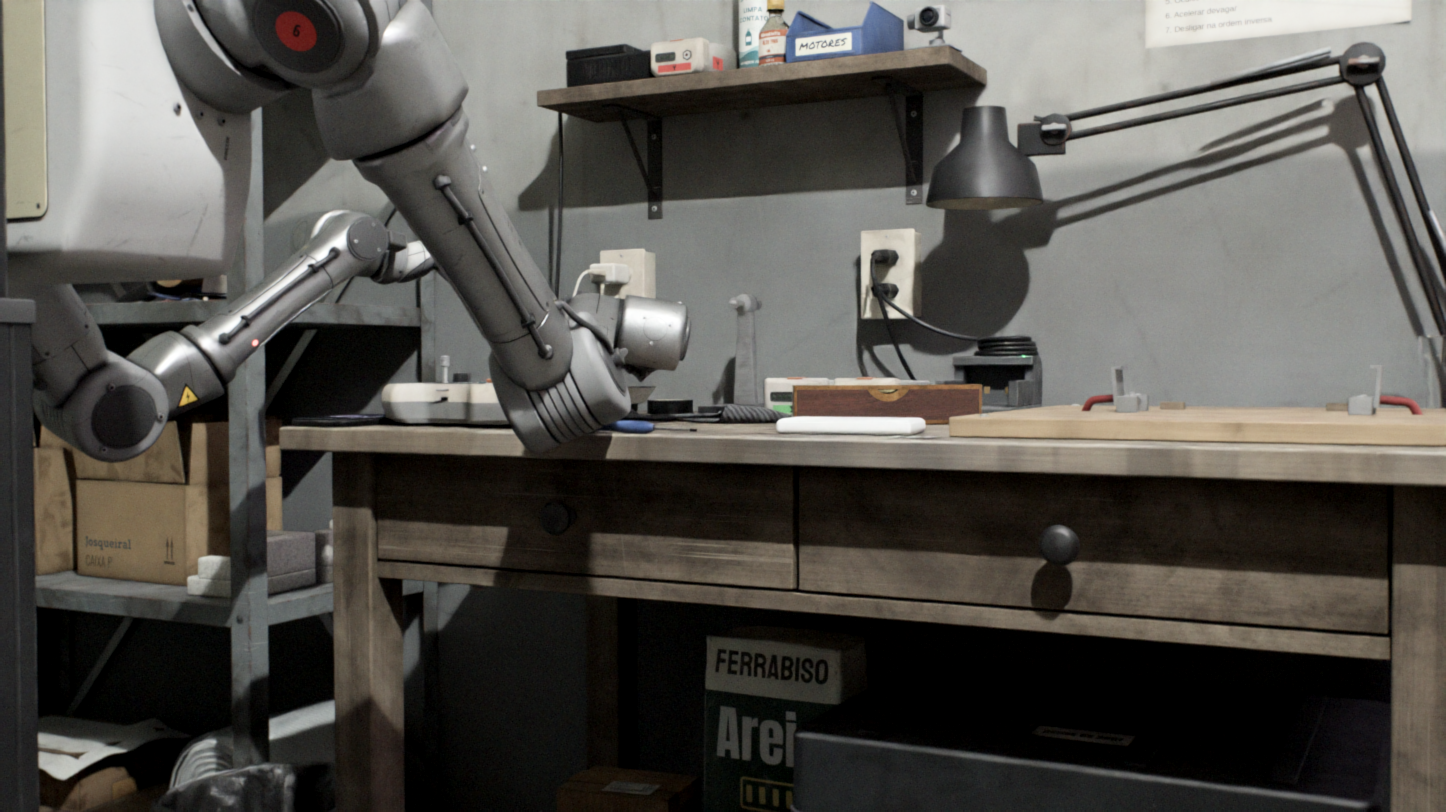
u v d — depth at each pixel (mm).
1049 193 1827
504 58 2208
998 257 1860
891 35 1863
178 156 1000
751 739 1766
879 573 1294
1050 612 1226
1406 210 1584
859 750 1390
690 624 2082
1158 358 1770
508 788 2239
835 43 1788
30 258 969
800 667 1738
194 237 1041
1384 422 1123
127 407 1419
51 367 1372
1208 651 1752
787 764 1742
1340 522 1117
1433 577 1081
